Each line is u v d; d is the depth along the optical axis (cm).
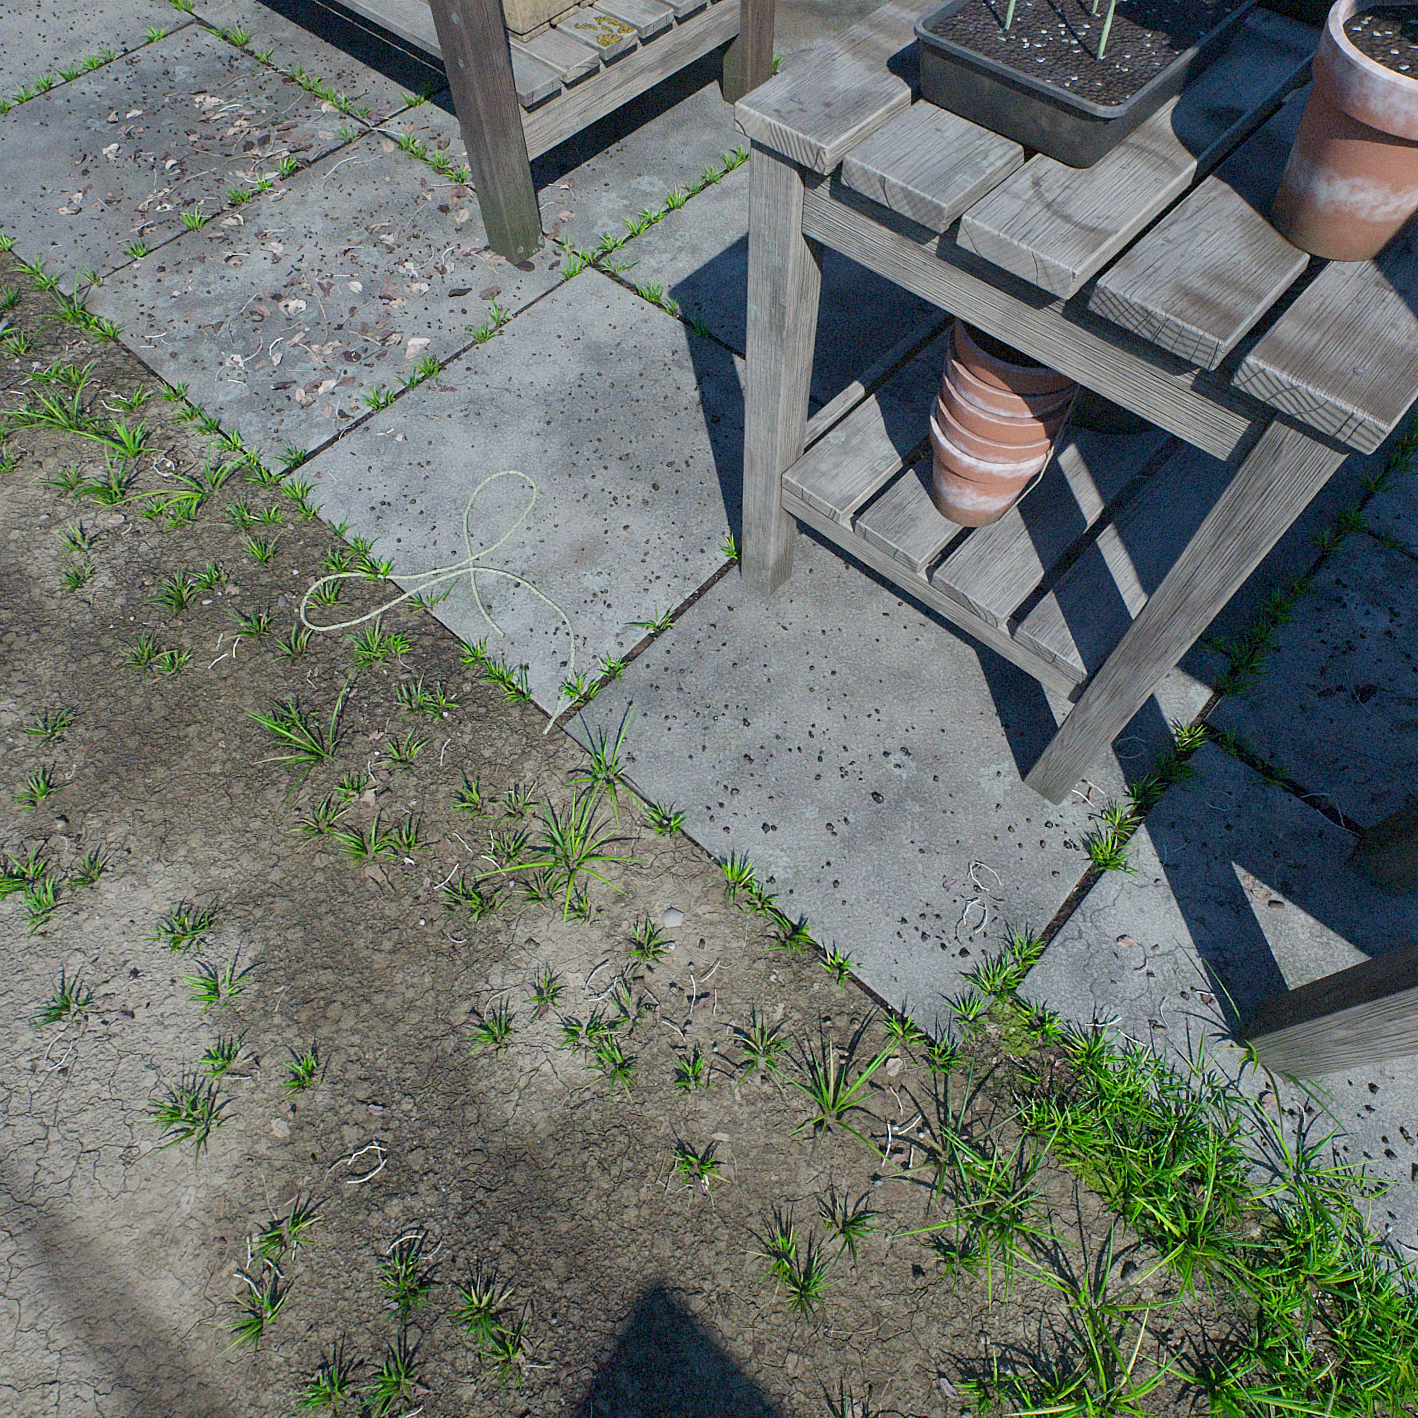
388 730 116.2
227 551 130.4
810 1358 85.0
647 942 103.3
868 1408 83.3
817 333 148.8
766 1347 85.3
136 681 120.5
